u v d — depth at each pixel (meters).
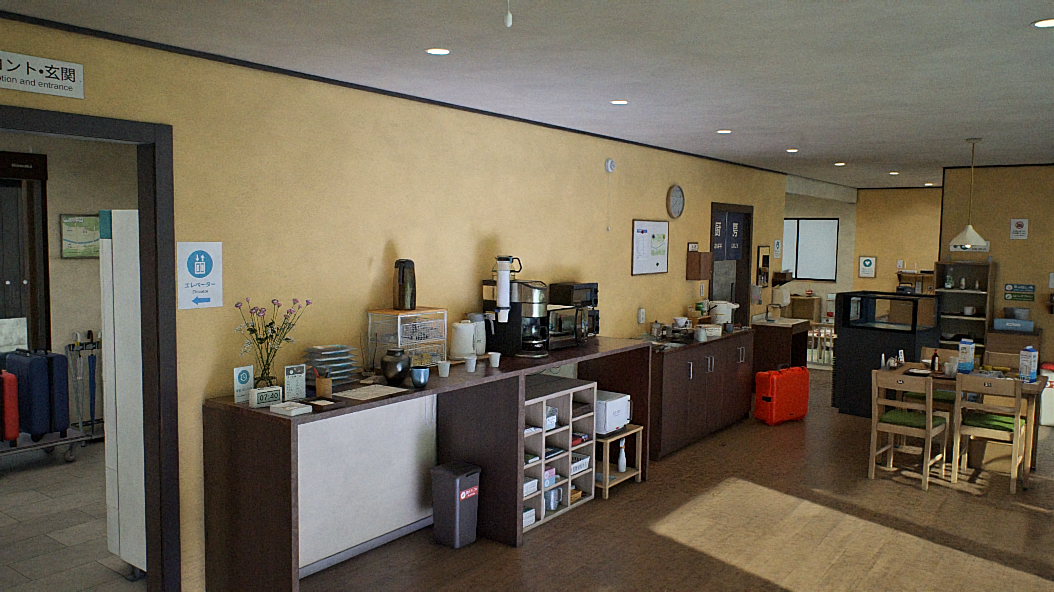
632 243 6.557
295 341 3.724
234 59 3.519
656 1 2.552
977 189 8.143
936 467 6.104
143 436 3.439
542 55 3.359
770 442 6.765
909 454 6.458
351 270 4.159
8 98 2.834
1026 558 4.389
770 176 9.092
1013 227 7.971
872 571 4.187
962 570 4.218
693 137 6.121
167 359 3.356
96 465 5.823
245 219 3.635
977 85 3.868
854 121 5.139
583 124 5.482
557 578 4.043
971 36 2.932
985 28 2.818
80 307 6.509
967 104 4.420
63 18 2.878
